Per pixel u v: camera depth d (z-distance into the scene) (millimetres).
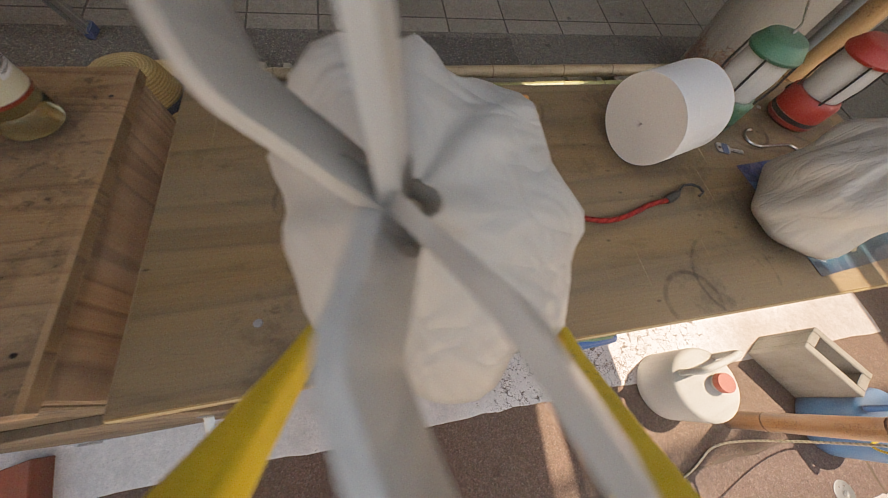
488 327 97
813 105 566
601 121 556
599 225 459
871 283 474
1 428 353
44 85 398
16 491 725
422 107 86
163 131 481
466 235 83
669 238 464
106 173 363
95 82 410
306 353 124
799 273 466
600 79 1197
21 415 260
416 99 86
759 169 552
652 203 478
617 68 1178
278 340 341
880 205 370
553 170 114
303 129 55
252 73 52
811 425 810
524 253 93
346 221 83
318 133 58
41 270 305
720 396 872
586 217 453
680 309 416
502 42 1537
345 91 94
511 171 94
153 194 447
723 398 874
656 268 439
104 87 408
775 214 453
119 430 535
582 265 427
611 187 493
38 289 298
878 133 390
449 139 87
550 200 100
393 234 63
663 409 972
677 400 902
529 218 93
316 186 90
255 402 100
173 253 367
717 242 472
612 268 431
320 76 107
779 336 1109
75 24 1158
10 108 329
